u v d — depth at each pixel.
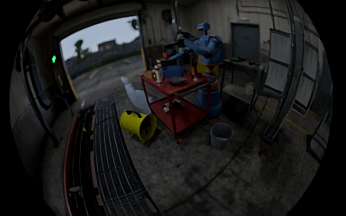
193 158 1.070
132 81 3.796
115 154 1.194
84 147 1.191
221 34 3.439
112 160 1.093
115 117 1.919
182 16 4.251
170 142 1.320
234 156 0.966
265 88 0.981
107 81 4.586
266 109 1.515
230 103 1.890
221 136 1.241
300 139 0.597
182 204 0.611
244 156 0.919
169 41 4.615
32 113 0.765
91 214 0.286
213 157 1.030
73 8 1.044
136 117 1.246
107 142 1.372
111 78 4.972
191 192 0.717
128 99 2.531
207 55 0.879
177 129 1.256
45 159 0.637
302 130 0.683
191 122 1.331
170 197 0.691
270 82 0.883
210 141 1.240
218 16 3.018
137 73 4.811
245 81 2.769
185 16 4.329
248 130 1.238
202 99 1.599
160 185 0.818
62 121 1.907
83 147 1.163
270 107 1.531
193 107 1.610
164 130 1.523
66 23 1.358
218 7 2.719
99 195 0.603
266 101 1.730
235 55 3.524
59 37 1.570
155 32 4.029
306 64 0.283
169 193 0.732
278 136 0.928
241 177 0.709
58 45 1.701
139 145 1.310
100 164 1.001
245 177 0.689
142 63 7.490
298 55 0.337
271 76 0.843
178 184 0.815
